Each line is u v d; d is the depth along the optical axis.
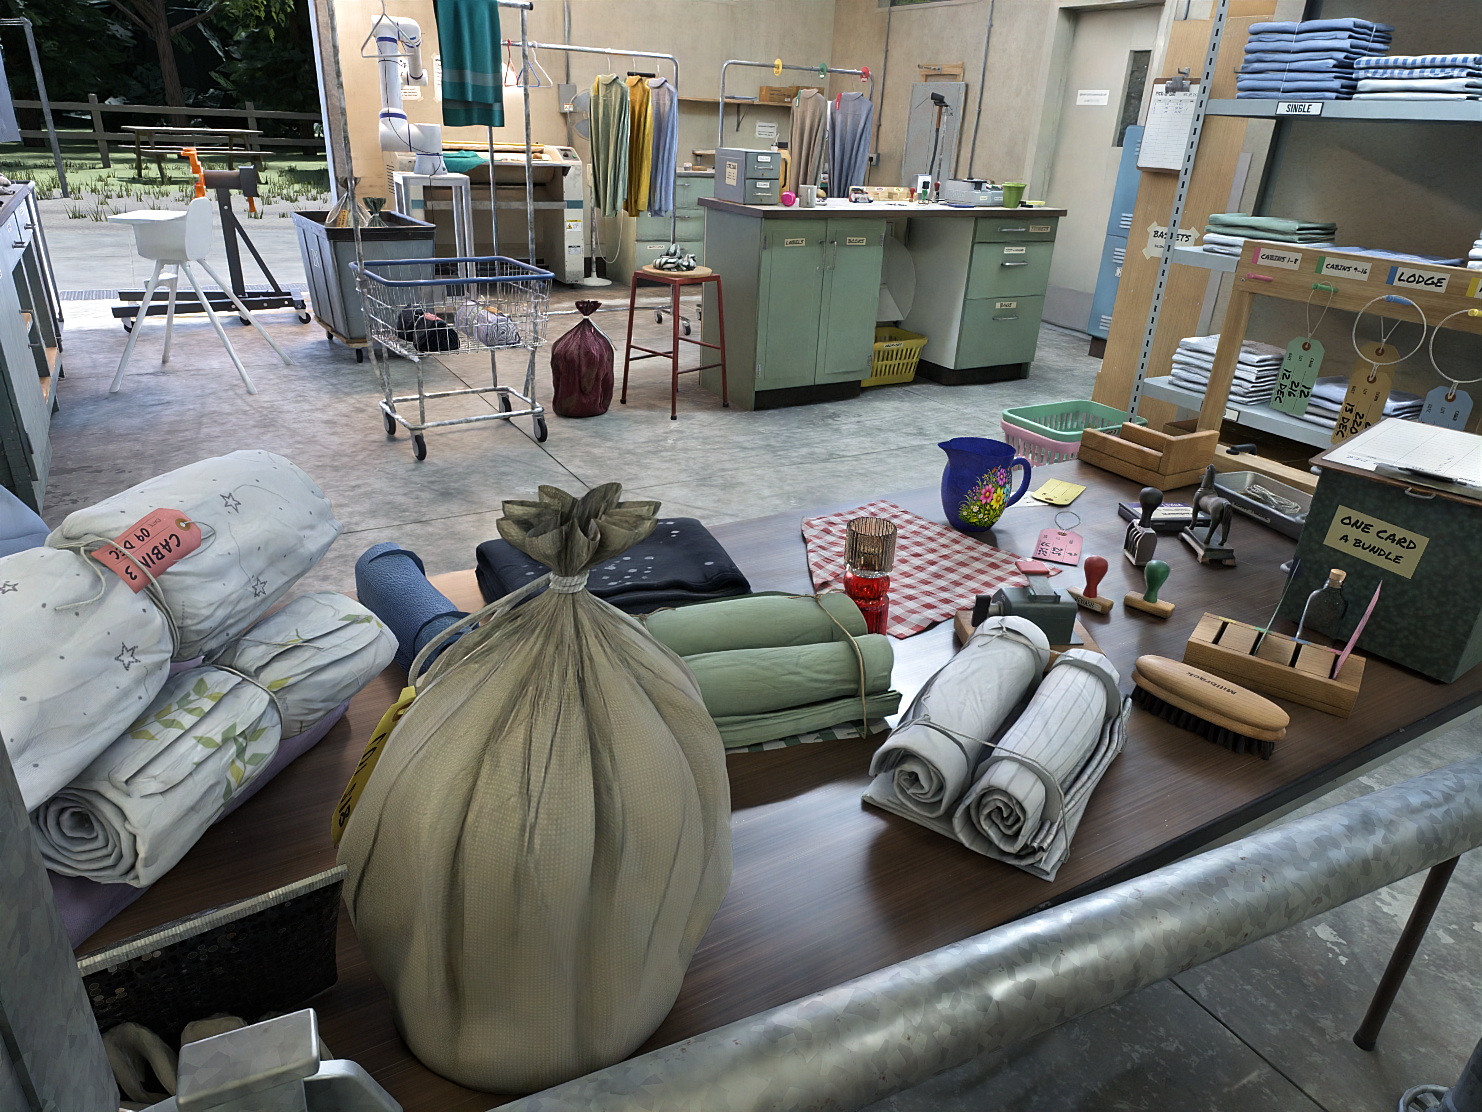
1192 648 1.051
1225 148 3.395
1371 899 1.789
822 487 3.678
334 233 4.676
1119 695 0.889
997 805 0.742
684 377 5.131
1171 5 5.666
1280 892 0.521
